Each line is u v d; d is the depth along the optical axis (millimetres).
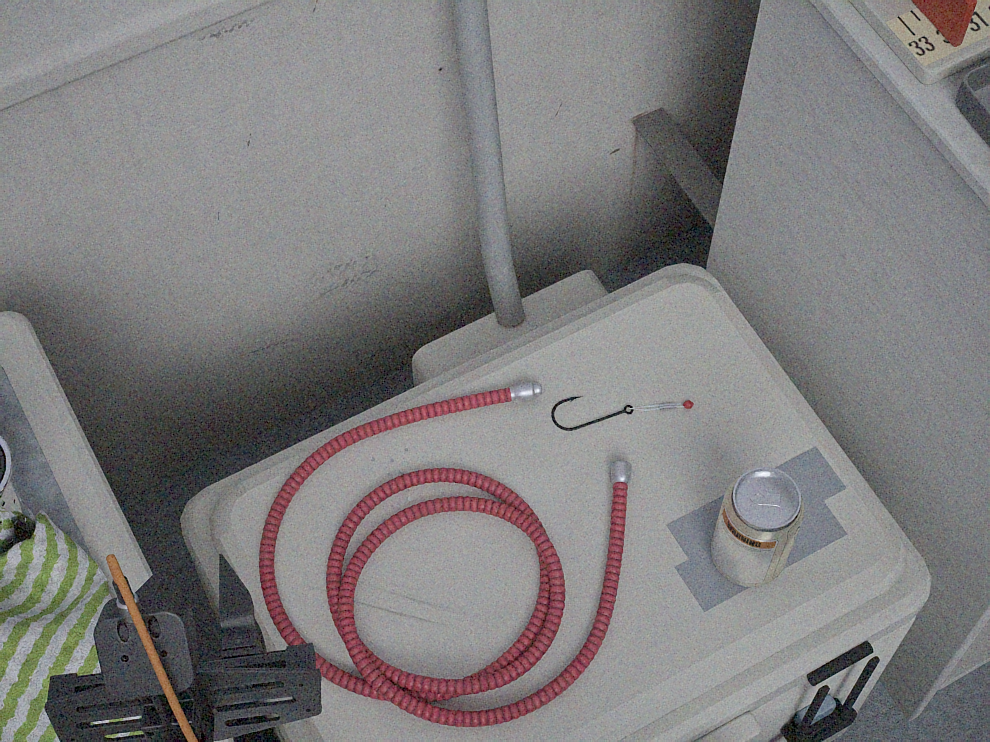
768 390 1512
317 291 1815
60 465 1295
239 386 1890
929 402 1462
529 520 1419
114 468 1893
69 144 1426
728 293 1762
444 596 1410
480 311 2042
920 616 1679
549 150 1828
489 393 1492
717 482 1465
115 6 1323
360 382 2029
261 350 1853
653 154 1952
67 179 1461
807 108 1429
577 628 1396
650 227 2095
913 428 1512
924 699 1765
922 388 1463
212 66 1440
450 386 1517
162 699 860
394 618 1400
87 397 1750
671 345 1536
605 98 1803
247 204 1624
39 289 1563
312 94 1541
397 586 1415
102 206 1514
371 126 1626
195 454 1963
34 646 1165
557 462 1474
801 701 1530
